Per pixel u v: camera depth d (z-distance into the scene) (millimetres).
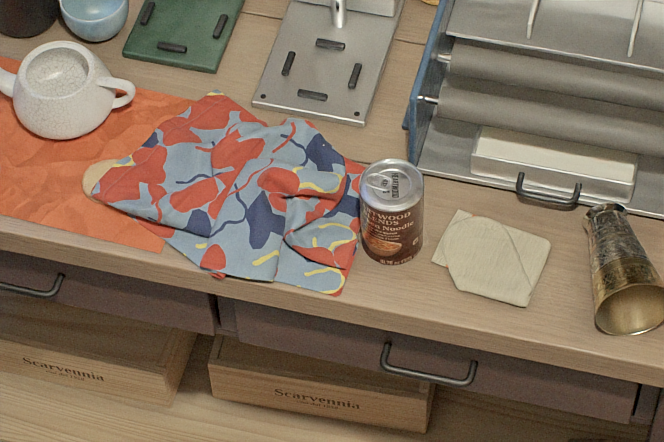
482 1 2134
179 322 2194
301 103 2154
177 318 2187
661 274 2001
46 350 2636
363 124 2136
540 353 1970
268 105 2156
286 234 2020
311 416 2672
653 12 2115
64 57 2179
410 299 1991
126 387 2666
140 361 2624
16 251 2095
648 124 1977
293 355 2623
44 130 2106
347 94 2160
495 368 2081
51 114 2088
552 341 1952
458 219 2053
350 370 2604
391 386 2586
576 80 2022
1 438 2665
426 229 2049
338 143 2130
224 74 2201
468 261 2013
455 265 2010
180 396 2700
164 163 2112
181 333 2662
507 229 2041
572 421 2654
